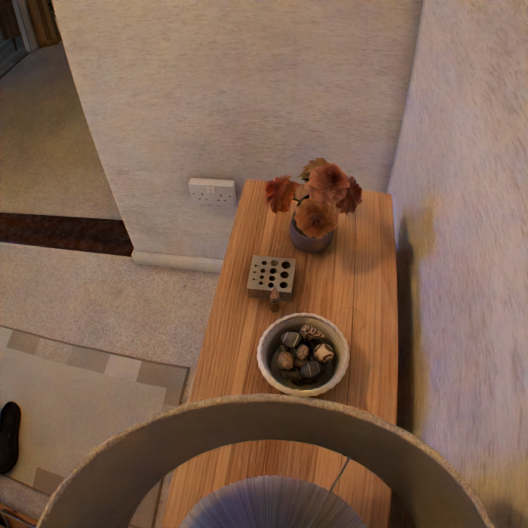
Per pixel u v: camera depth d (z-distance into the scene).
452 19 0.540
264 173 1.239
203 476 0.536
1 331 1.506
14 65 3.325
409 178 0.893
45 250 1.774
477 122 0.467
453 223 0.562
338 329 0.612
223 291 0.726
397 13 0.770
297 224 0.666
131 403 1.343
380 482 0.522
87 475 0.187
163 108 1.086
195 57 0.944
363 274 0.741
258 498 0.382
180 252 1.626
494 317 0.389
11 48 3.751
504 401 0.332
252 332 0.677
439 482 0.196
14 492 1.106
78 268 1.705
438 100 0.655
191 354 1.463
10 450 1.151
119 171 1.307
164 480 1.186
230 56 0.933
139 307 1.584
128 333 1.514
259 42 0.892
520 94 0.335
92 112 1.114
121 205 1.446
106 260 1.728
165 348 1.478
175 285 1.643
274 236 0.798
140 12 0.843
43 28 3.344
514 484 0.270
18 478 1.138
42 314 1.564
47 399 1.336
